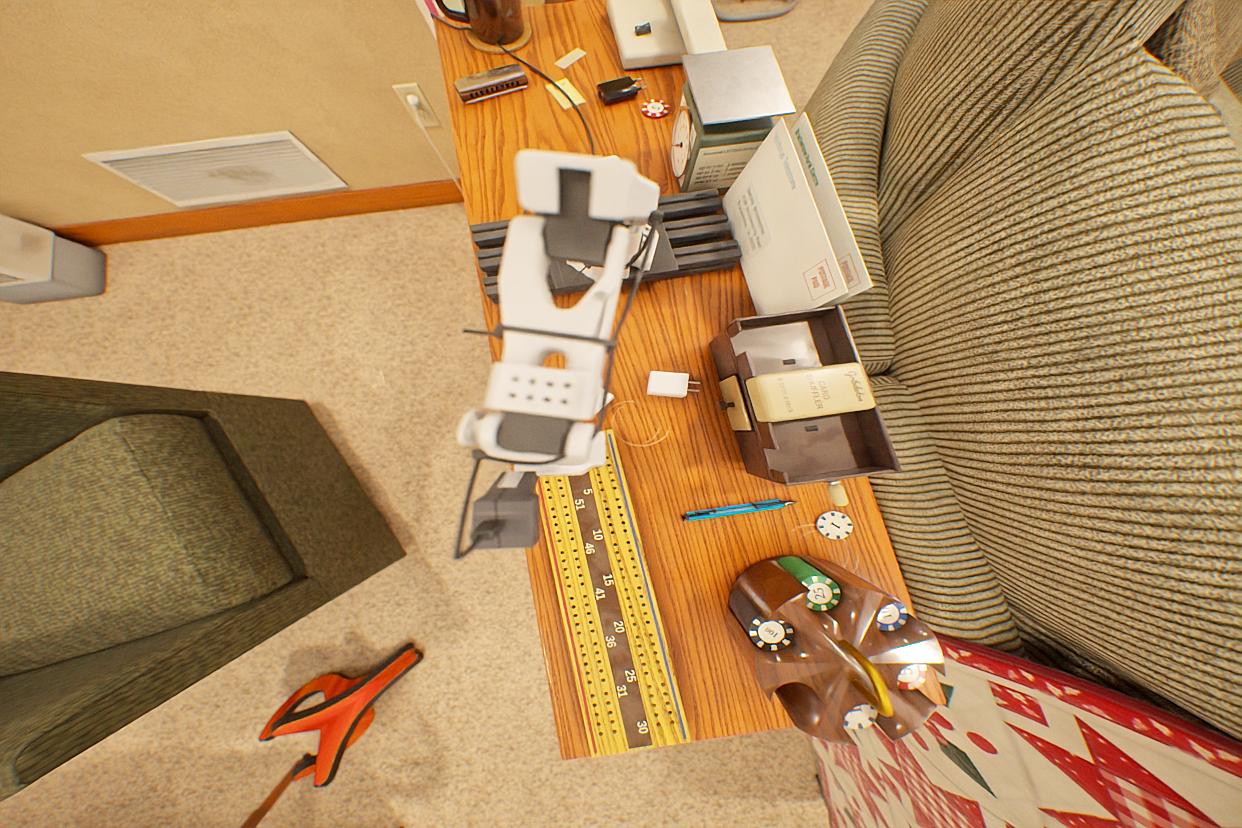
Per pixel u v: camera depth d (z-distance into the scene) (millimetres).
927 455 380
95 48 674
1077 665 352
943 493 371
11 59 674
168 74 733
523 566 1004
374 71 778
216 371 1113
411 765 920
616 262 146
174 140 873
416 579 1000
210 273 1174
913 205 450
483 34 424
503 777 913
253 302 1154
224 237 1197
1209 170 218
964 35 325
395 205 1185
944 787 388
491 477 1049
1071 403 255
